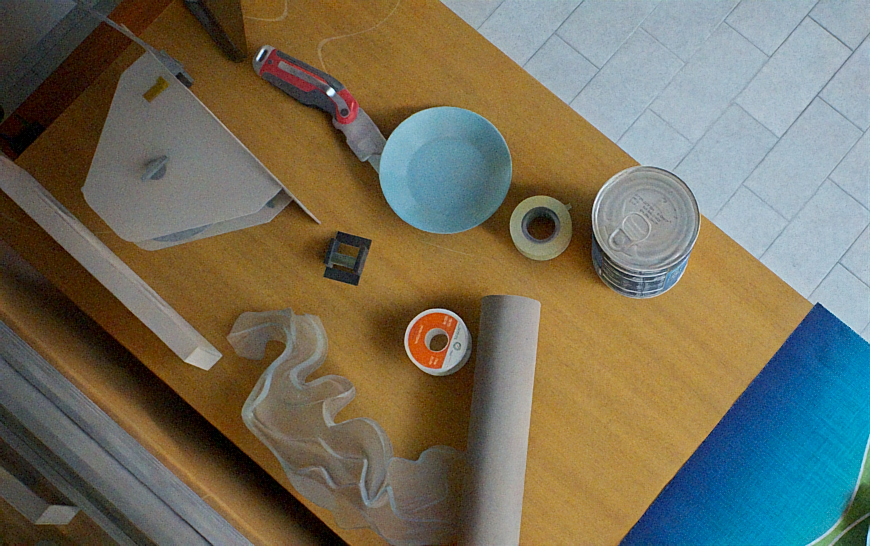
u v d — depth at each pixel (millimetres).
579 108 1834
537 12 1861
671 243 903
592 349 997
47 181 1007
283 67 1011
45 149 1012
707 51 1859
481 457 928
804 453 986
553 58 1848
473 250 1009
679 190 911
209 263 999
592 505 973
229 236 1004
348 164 1019
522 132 1030
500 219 1015
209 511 811
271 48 1018
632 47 1856
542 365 993
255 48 1036
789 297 1011
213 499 835
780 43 1866
